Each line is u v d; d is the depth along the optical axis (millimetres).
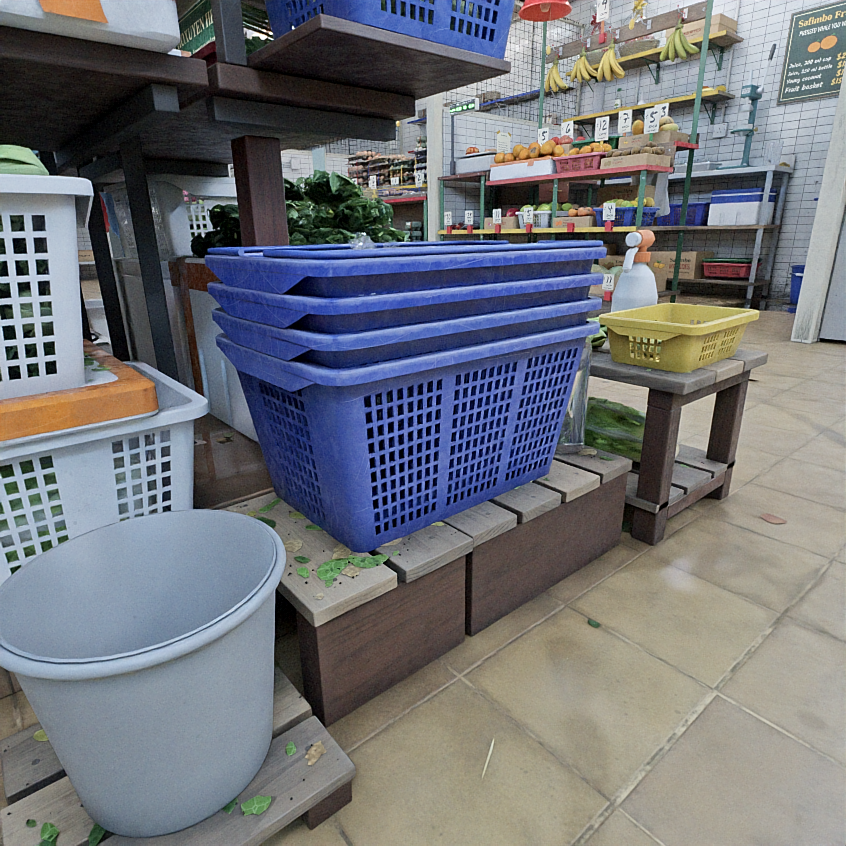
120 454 562
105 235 1087
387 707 607
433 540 647
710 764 536
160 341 892
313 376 518
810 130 3645
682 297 4164
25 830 442
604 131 3256
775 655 671
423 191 4531
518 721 587
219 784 442
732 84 3926
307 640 564
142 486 588
